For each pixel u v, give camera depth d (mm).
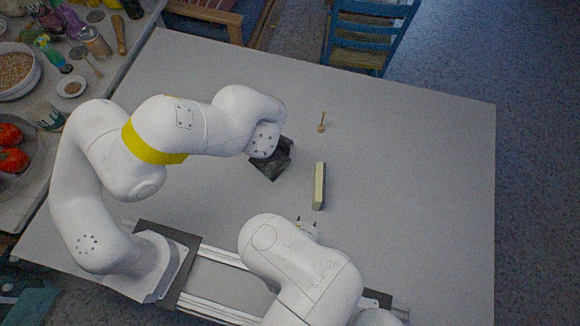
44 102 1000
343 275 323
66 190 503
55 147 1038
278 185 866
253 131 504
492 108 978
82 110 419
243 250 363
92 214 515
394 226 821
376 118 960
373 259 786
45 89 1135
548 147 1950
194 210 835
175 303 708
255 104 477
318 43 2299
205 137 413
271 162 877
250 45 1892
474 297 752
